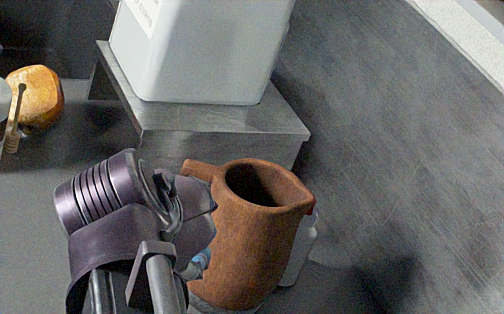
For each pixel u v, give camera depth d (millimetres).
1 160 1233
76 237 625
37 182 1219
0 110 1146
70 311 602
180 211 760
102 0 1761
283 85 1454
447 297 1114
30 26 1918
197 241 794
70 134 1337
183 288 609
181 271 831
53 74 1294
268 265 1064
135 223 614
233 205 1028
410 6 1177
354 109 1289
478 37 1085
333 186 1334
